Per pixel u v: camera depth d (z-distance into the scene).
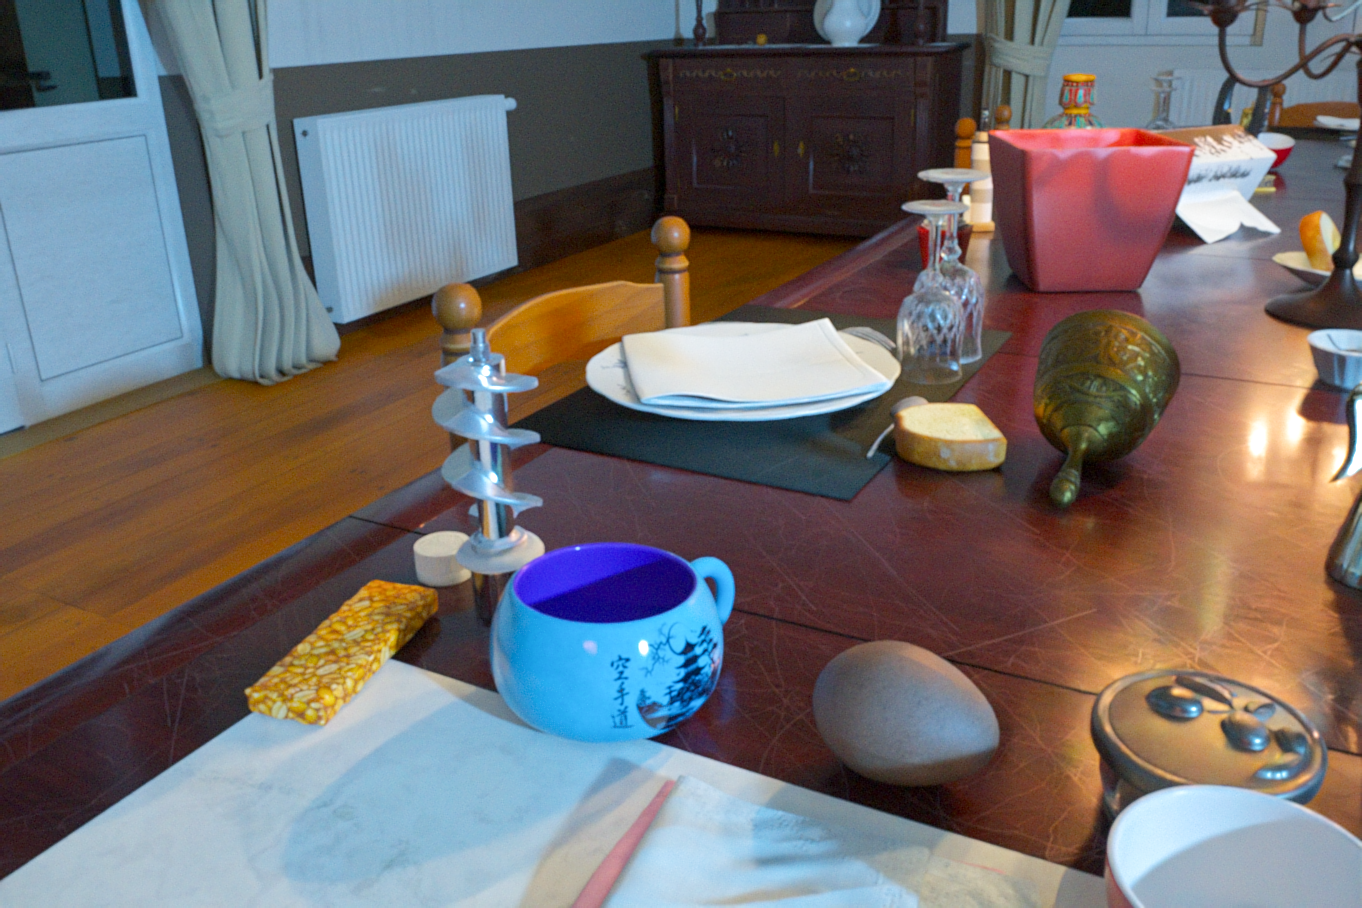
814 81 5.166
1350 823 0.439
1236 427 0.857
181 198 3.581
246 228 3.406
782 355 1.004
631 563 0.562
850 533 0.704
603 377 0.945
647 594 0.571
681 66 5.461
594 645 0.474
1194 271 1.358
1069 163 1.190
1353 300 1.126
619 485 0.787
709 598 0.517
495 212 4.585
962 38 5.286
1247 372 0.983
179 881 0.427
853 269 1.415
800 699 0.536
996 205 1.362
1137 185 1.198
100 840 0.450
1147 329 0.775
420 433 3.099
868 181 5.207
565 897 0.416
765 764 0.490
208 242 3.588
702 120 5.513
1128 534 0.690
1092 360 0.762
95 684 0.564
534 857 0.436
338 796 0.474
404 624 0.586
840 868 0.414
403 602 0.605
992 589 0.631
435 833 0.451
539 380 3.518
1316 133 2.744
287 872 0.431
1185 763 0.408
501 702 0.537
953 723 0.444
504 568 0.592
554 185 5.162
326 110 3.888
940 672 0.456
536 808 0.464
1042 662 0.559
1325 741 0.490
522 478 0.804
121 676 0.570
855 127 5.151
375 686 0.553
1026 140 1.360
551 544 0.702
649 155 5.873
